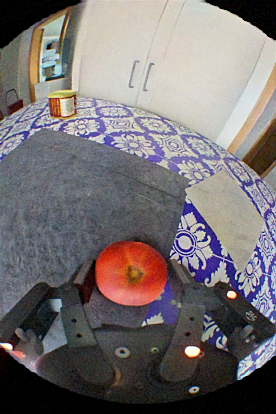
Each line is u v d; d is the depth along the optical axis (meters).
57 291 0.058
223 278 0.149
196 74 0.306
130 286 0.081
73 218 0.153
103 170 0.208
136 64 0.346
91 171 0.202
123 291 0.079
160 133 0.338
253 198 0.286
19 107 1.212
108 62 0.363
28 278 0.093
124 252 0.094
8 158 0.174
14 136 0.222
